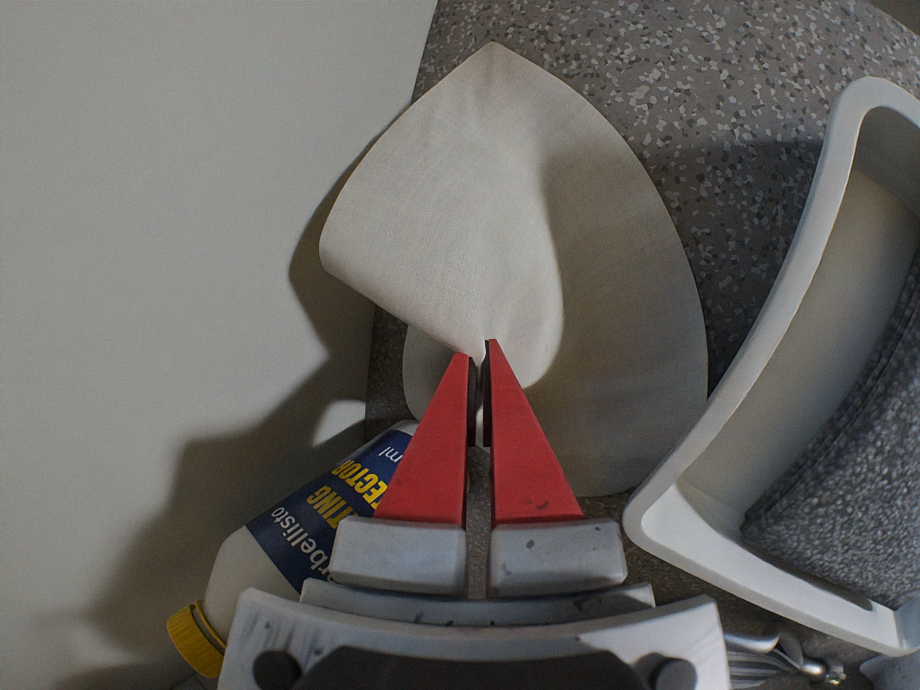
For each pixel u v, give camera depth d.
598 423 0.128
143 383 0.091
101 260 0.061
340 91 0.104
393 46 0.106
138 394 0.090
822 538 0.062
